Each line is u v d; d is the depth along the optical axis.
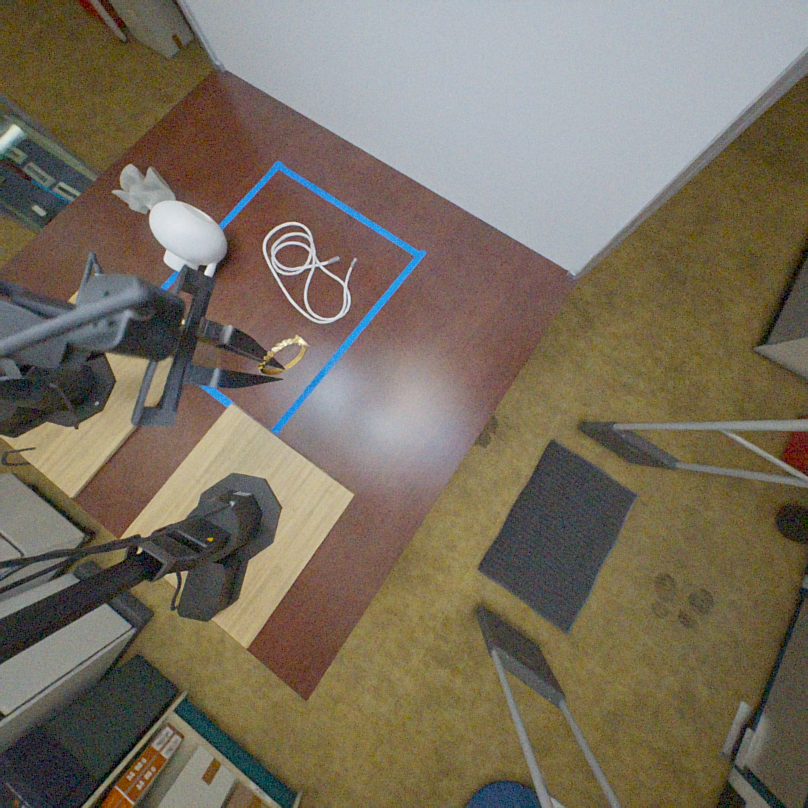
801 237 1.702
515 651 1.131
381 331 0.672
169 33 1.887
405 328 0.674
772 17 0.280
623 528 1.401
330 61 0.603
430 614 1.331
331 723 1.252
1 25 2.009
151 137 0.775
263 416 0.635
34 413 0.600
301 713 1.259
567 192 0.542
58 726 0.986
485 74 0.460
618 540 1.391
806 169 1.791
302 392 0.645
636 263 1.669
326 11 0.522
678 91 0.356
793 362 1.501
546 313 0.681
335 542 0.587
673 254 1.680
